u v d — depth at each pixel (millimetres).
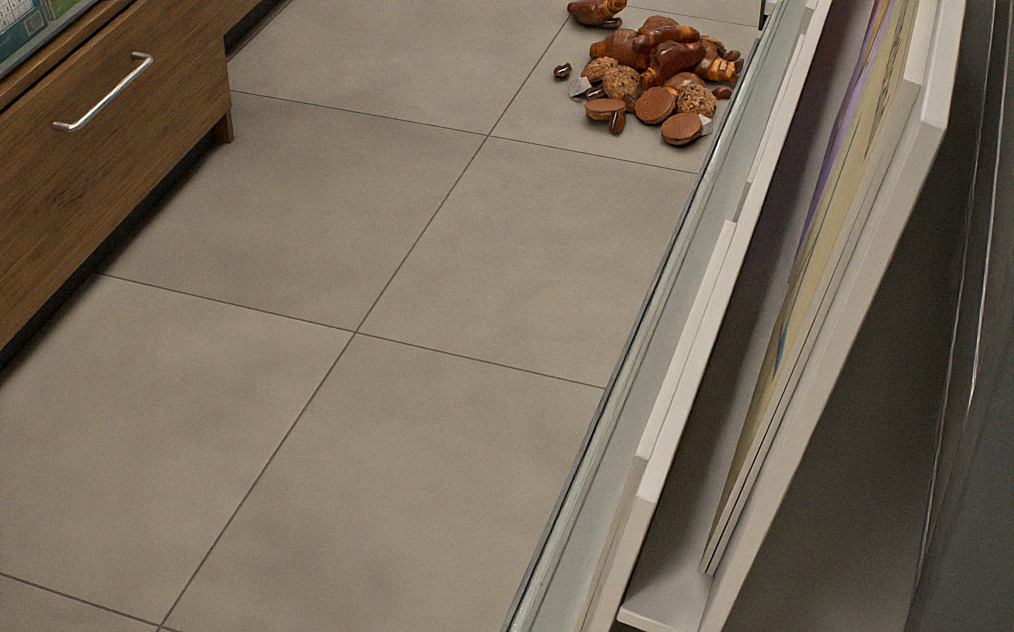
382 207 2378
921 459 614
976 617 254
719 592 355
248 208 2376
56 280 2053
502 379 2033
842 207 329
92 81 2035
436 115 2616
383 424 1958
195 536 1790
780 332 411
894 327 687
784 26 904
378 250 2281
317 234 2316
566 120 2602
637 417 613
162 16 2184
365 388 2017
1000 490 234
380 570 1748
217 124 2521
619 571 363
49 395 2002
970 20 953
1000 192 550
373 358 2069
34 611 1687
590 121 2599
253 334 2112
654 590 379
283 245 2292
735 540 353
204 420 1963
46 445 1920
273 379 2032
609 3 2847
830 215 367
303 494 1851
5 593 1709
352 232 2320
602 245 2292
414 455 1910
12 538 1782
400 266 2247
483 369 2050
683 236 1116
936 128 257
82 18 2035
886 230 274
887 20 422
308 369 2049
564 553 550
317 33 2879
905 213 271
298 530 1800
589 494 575
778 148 471
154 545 1777
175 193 2414
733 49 2826
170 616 1686
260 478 1874
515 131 2571
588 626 418
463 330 2120
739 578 350
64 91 1971
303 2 2994
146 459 1901
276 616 1689
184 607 1698
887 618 544
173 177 2424
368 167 2476
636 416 613
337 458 1905
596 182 2438
